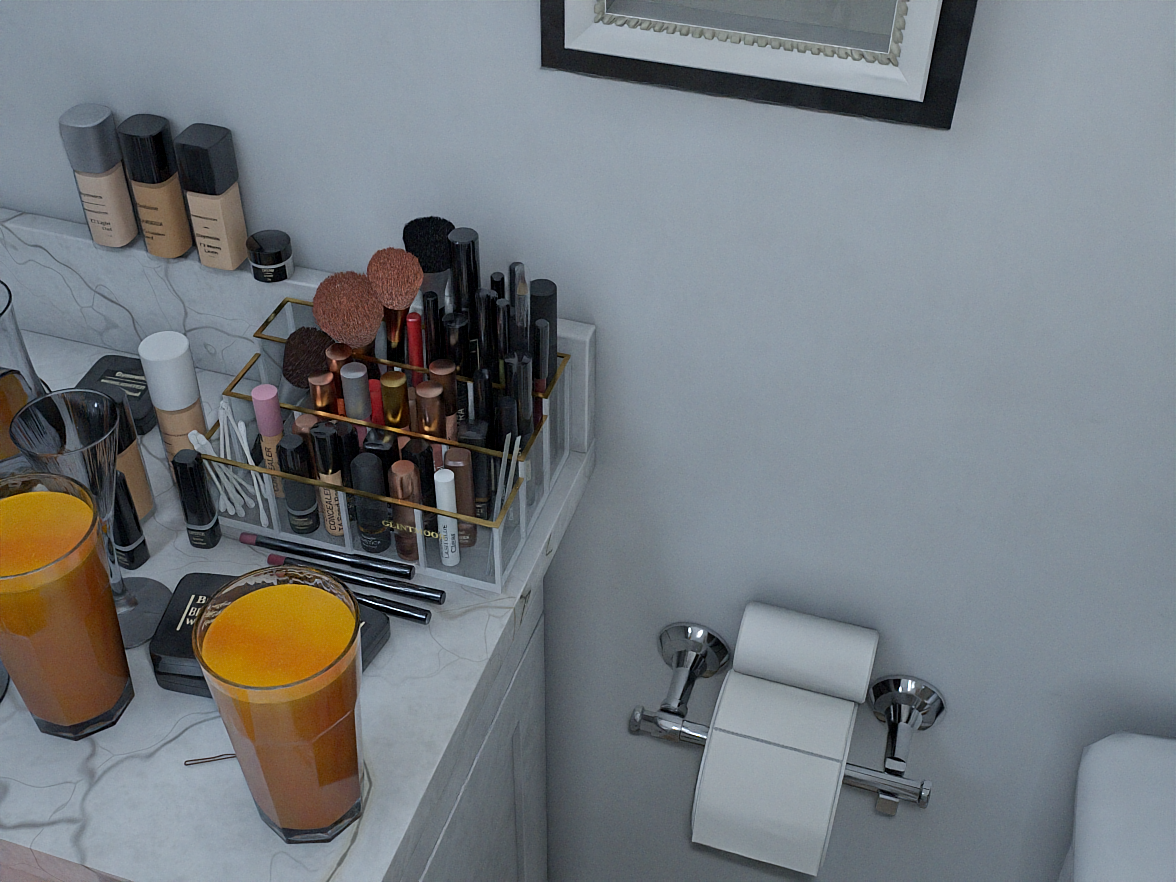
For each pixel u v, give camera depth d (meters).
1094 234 0.764
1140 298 0.780
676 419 0.947
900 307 0.833
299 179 0.916
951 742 1.071
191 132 0.899
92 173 0.937
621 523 1.030
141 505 0.899
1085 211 0.757
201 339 1.013
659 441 0.965
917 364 0.856
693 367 0.913
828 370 0.880
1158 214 0.745
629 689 1.156
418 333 0.880
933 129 0.754
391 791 0.749
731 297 0.868
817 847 0.963
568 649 1.147
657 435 0.962
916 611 0.993
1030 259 0.786
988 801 1.103
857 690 0.984
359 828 0.731
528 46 0.799
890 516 0.943
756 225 0.828
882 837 1.177
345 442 0.859
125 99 0.919
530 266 0.902
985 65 0.722
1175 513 0.867
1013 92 0.727
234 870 0.711
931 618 0.992
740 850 0.992
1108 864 0.882
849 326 0.854
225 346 1.010
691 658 1.072
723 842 0.993
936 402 0.870
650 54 0.735
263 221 0.950
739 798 0.967
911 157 0.769
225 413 0.892
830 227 0.813
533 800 1.226
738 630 1.066
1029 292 0.799
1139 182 0.737
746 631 0.999
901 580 0.978
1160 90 0.702
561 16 0.745
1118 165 0.734
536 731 1.177
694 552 1.026
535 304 0.858
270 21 0.844
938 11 0.673
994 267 0.796
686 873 1.309
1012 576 0.943
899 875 1.204
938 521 0.932
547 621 1.132
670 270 0.869
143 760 0.763
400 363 0.896
